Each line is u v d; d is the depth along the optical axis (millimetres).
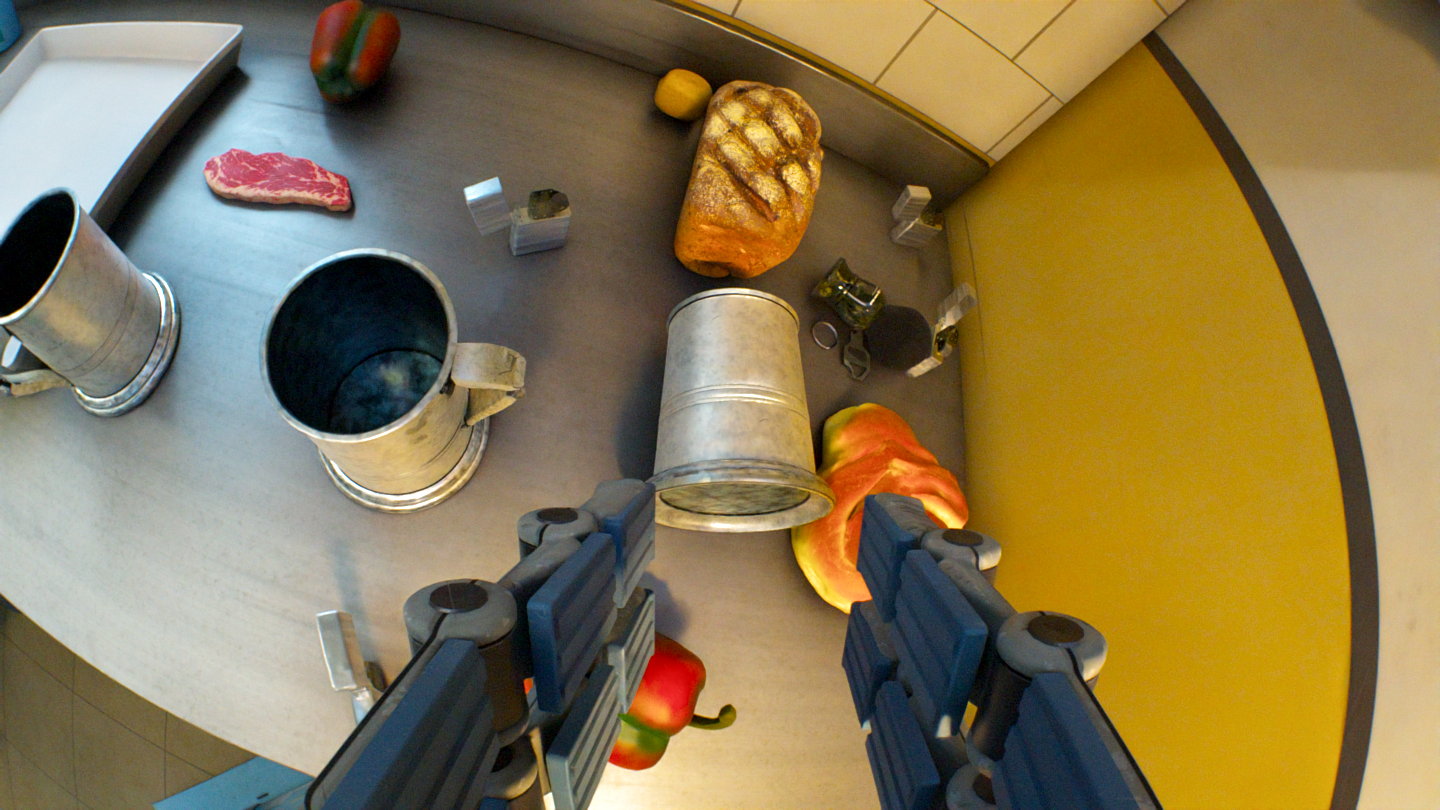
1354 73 112
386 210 319
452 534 275
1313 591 140
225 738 178
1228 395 225
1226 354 230
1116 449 302
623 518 98
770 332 293
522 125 383
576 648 70
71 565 159
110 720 536
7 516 134
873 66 423
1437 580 65
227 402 241
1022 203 445
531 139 382
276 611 220
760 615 325
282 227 285
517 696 60
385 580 252
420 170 338
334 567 242
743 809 275
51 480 164
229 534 221
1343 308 149
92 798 403
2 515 132
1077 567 305
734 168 320
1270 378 197
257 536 228
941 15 356
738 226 321
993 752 51
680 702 221
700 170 325
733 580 327
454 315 196
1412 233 96
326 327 216
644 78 452
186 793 500
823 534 320
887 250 488
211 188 265
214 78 272
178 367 231
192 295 246
